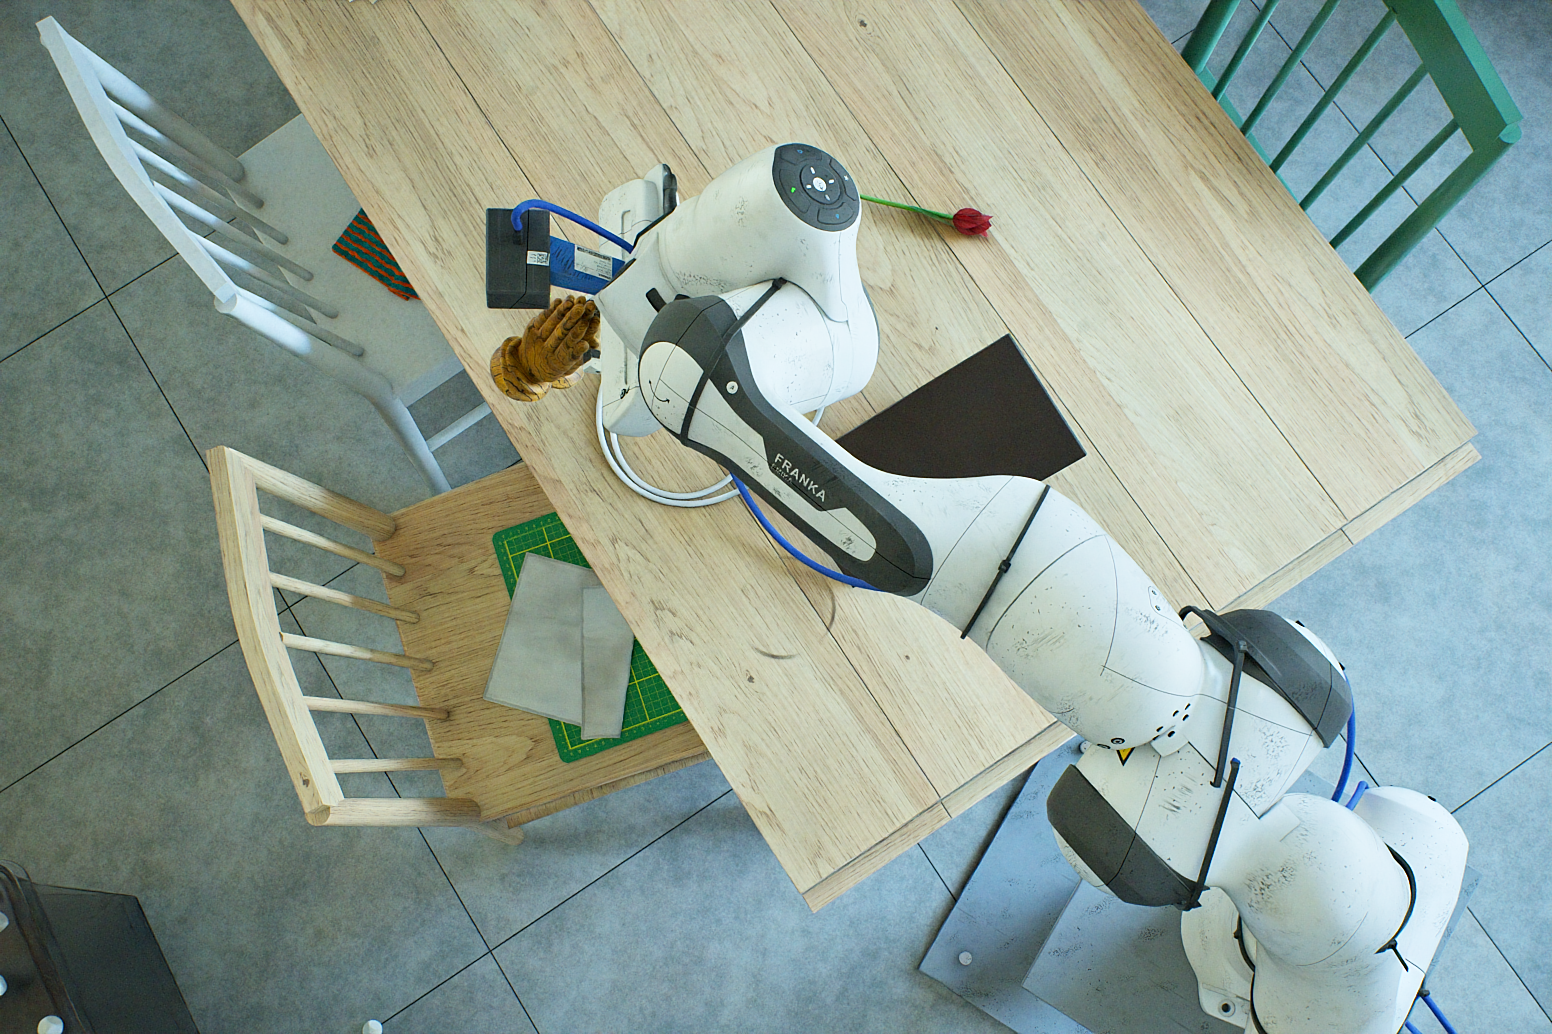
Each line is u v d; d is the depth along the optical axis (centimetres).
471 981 230.0
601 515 166.9
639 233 118.3
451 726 192.4
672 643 163.7
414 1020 229.2
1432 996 224.6
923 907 229.9
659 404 105.7
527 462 168.5
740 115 176.2
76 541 246.6
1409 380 166.8
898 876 231.0
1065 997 157.9
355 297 204.9
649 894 231.8
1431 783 230.9
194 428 249.9
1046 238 171.7
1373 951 107.2
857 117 175.6
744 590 164.6
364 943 231.8
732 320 103.9
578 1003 228.8
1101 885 103.0
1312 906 100.6
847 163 174.5
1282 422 166.3
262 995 230.7
